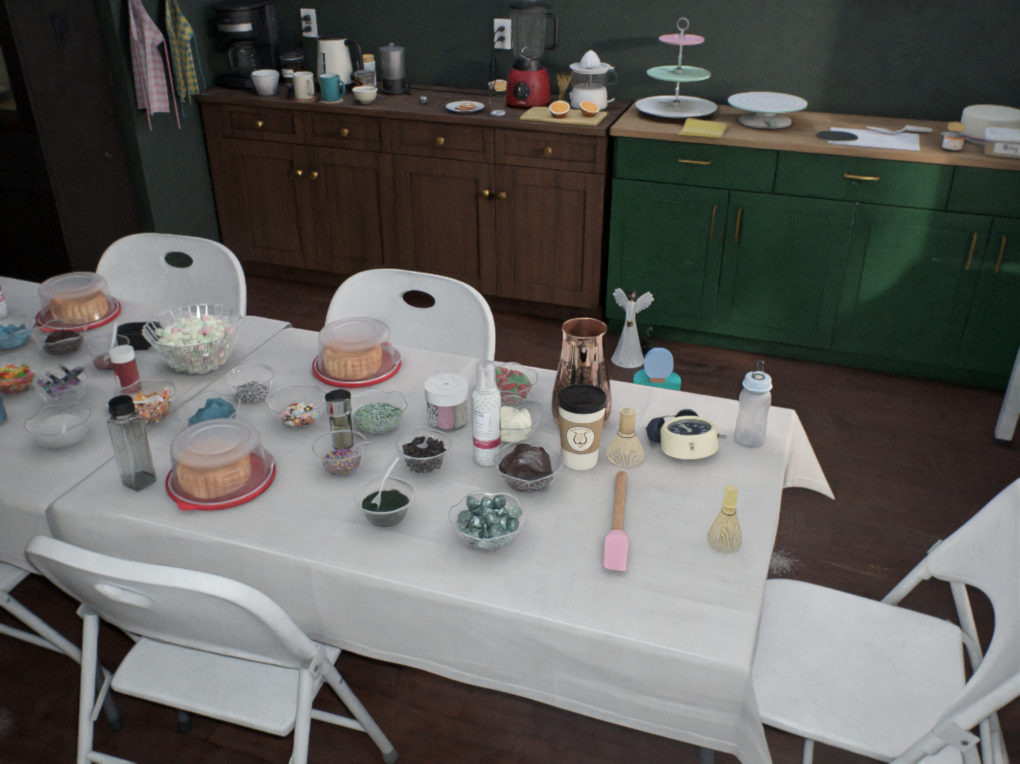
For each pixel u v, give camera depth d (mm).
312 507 1732
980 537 1799
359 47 3969
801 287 3559
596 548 1628
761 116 3512
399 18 4058
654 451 1882
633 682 1490
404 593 1565
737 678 1411
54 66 3417
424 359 2217
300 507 1733
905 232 3340
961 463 3131
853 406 3446
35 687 2333
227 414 1935
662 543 1638
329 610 1656
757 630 1519
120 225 3866
